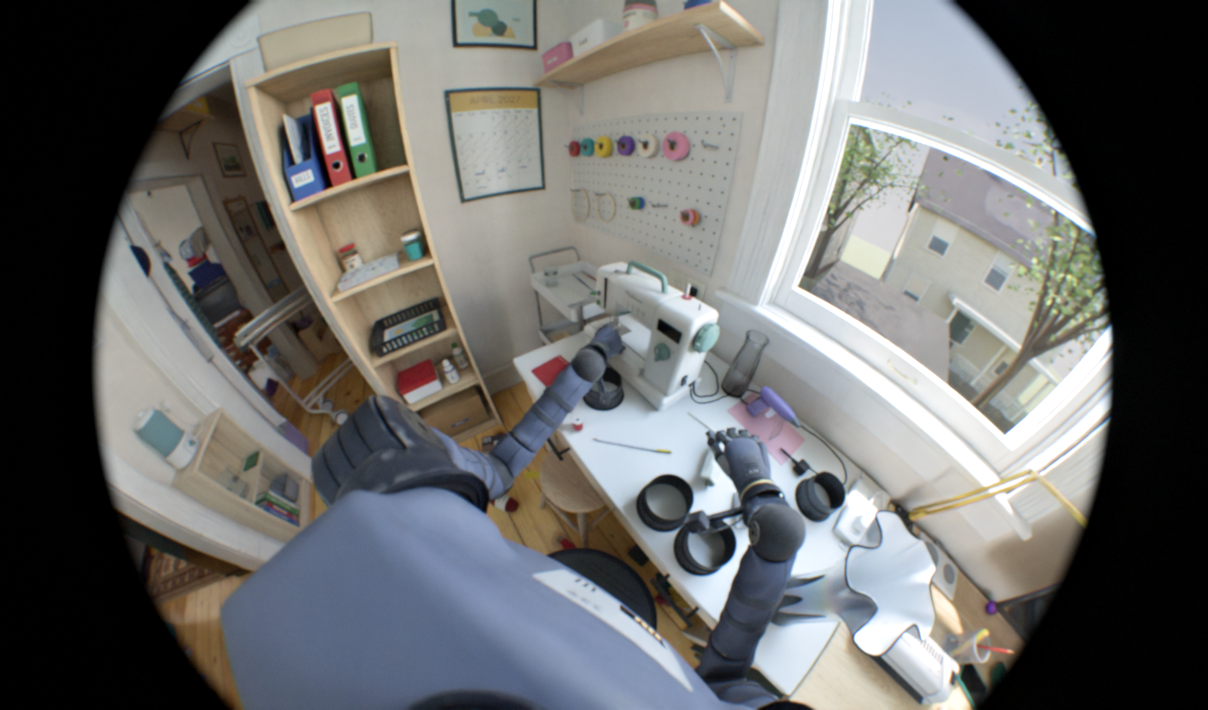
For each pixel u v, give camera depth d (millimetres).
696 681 113
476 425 1435
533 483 1277
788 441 621
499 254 1224
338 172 456
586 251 1351
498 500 1123
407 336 912
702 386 778
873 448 509
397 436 167
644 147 695
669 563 427
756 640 214
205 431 438
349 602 55
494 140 860
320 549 66
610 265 739
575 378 524
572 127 946
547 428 505
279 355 1606
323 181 463
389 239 840
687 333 543
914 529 381
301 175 386
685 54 444
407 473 139
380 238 813
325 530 73
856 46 198
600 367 537
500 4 453
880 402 439
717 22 265
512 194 1072
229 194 705
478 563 103
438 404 1258
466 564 93
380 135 582
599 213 1090
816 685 207
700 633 635
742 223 628
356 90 342
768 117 403
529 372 811
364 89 437
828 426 624
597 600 150
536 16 544
